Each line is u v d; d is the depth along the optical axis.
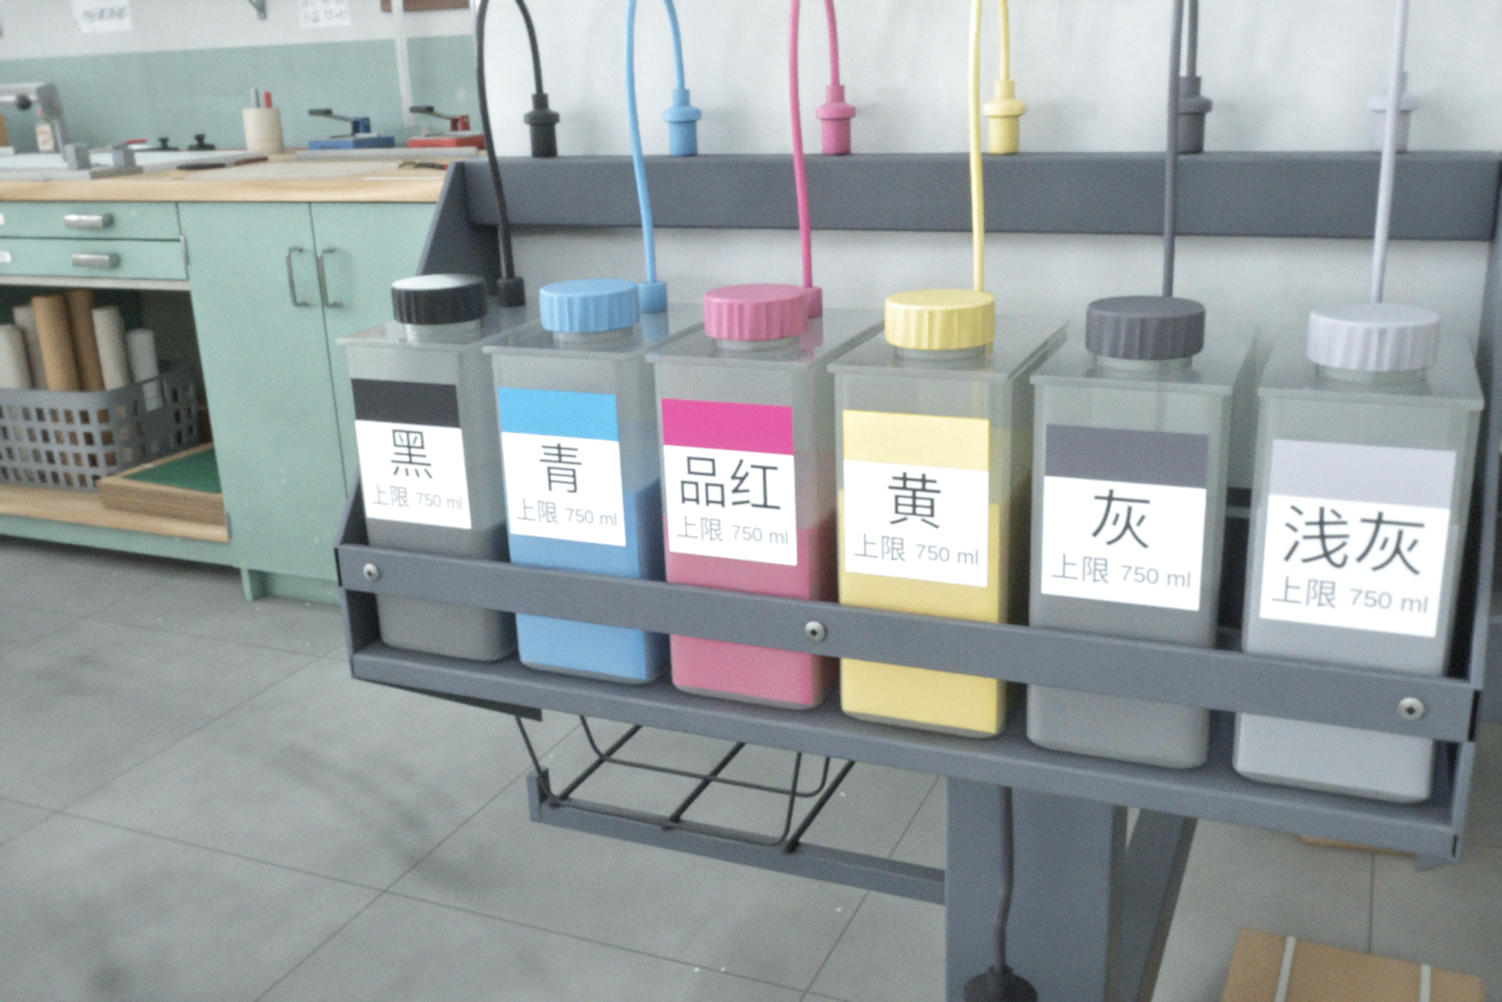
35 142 3.885
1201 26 0.541
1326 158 0.514
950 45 0.580
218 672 2.584
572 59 0.649
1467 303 0.532
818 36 0.601
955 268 0.607
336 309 2.590
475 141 3.172
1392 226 0.511
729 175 0.607
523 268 0.692
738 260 0.646
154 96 3.672
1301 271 0.552
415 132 3.390
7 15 3.793
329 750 2.274
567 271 0.683
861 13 0.591
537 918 1.809
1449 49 0.510
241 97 3.563
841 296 0.631
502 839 1.996
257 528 2.831
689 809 2.056
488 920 1.808
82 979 1.718
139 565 3.162
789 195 0.599
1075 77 0.564
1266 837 1.924
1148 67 0.552
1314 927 1.726
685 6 0.620
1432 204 0.504
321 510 2.749
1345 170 0.512
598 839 1.986
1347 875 1.830
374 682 0.633
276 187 2.544
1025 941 0.850
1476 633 0.440
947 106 0.588
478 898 1.857
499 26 0.659
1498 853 1.863
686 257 0.656
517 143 0.673
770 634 0.530
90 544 3.145
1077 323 0.593
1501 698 0.785
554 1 0.644
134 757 2.274
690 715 0.556
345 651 2.655
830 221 0.595
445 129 3.354
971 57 0.518
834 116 0.587
